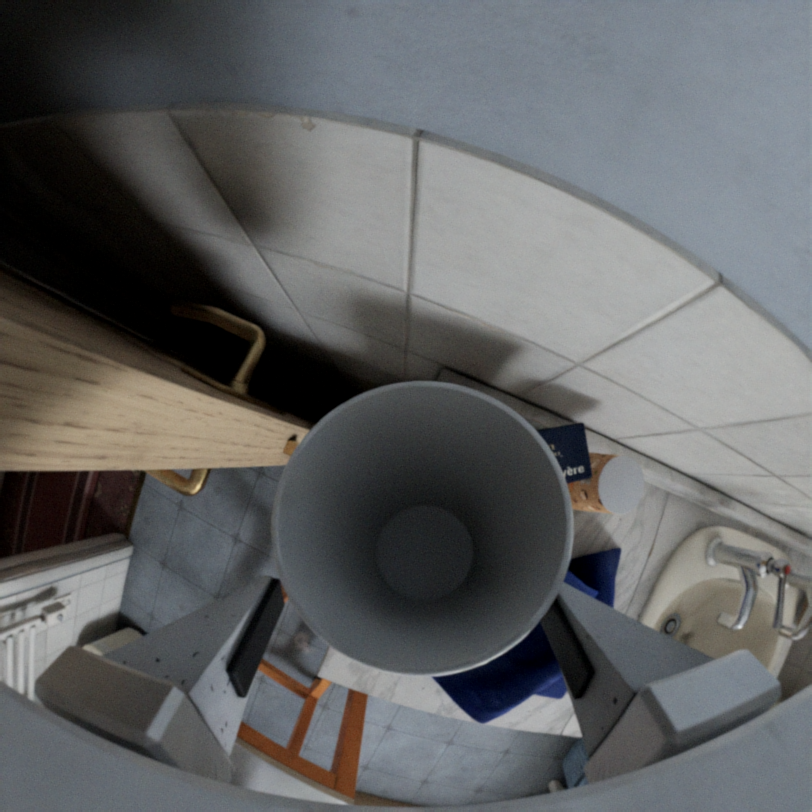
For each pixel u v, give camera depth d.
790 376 0.127
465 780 1.083
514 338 0.265
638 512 0.439
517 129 0.099
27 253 0.458
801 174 0.053
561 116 0.086
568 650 0.061
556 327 0.220
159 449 0.123
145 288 0.629
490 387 0.408
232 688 0.052
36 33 0.060
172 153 0.157
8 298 0.071
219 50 0.087
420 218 0.168
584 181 0.108
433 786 1.076
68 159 0.173
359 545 0.148
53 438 0.069
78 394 0.074
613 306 0.168
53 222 0.351
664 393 0.229
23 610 0.624
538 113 0.089
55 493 1.213
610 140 0.086
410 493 0.169
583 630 0.060
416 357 0.422
